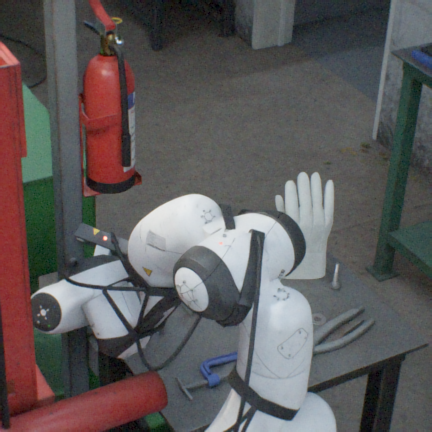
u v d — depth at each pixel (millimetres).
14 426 1735
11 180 1555
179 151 4506
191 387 2085
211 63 5235
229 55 5320
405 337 2260
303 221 2318
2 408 1702
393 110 4486
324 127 4735
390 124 4529
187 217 1564
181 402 2068
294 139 4633
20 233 1612
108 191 2336
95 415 1783
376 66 5283
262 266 1513
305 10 5653
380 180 4376
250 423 1594
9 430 1728
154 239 1604
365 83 5119
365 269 3854
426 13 4146
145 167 4386
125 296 1833
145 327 1755
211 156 4483
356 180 4368
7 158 1532
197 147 4541
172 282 1673
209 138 4610
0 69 1454
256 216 1575
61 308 1806
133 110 2269
